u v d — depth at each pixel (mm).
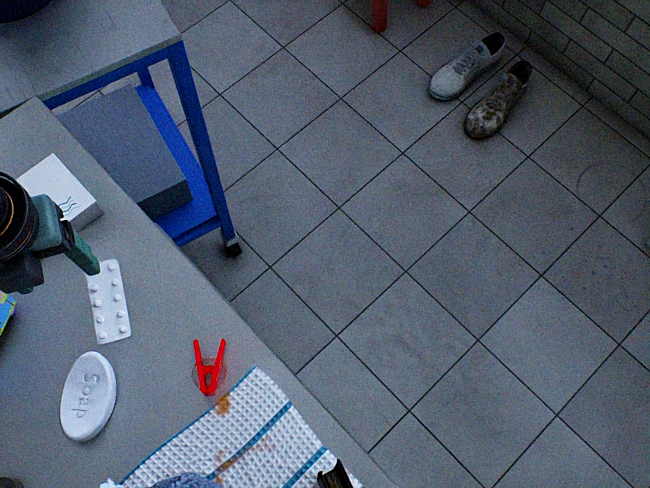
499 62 1970
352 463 703
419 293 1682
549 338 1641
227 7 2036
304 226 1750
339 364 1607
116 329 755
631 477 1515
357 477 698
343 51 1977
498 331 1646
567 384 1596
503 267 1713
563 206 1785
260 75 1938
